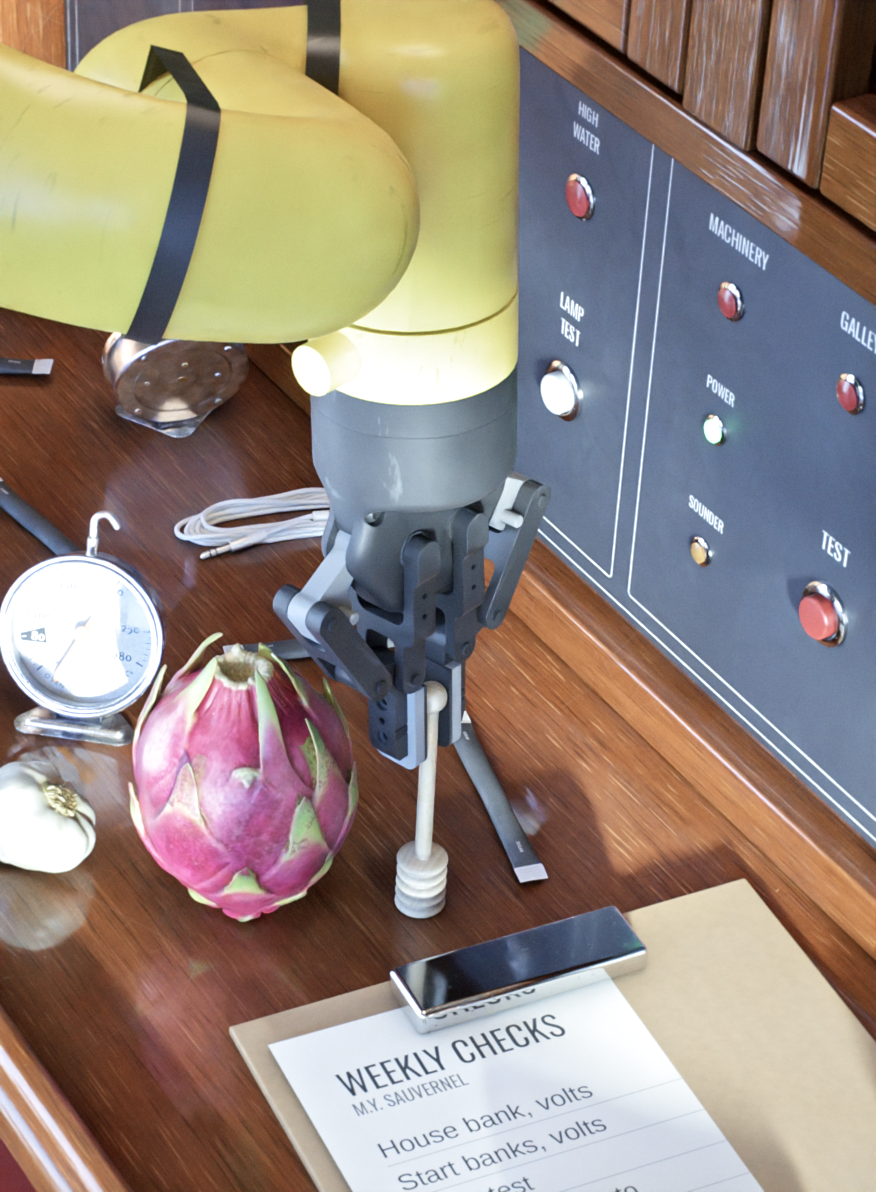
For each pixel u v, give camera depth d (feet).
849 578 3.886
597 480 4.353
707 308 3.990
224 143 2.985
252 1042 3.806
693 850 4.164
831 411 3.817
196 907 4.022
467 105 3.316
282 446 4.920
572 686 4.446
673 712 4.262
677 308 4.051
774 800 4.115
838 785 4.042
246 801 3.785
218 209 2.997
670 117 3.657
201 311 3.054
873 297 3.414
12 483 4.797
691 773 4.262
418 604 3.696
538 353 4.395
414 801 4.219
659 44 3.640
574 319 4.283
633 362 4.182
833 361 3.784
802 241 3.499
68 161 2.931
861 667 3.919
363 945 3.979
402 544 3.660
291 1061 3.772
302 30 3.358
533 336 4.393
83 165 2.934
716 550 4.136
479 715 4.381
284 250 3.062
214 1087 3.759
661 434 4.173
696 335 4.030
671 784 4.276
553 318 4.331
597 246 4.177
